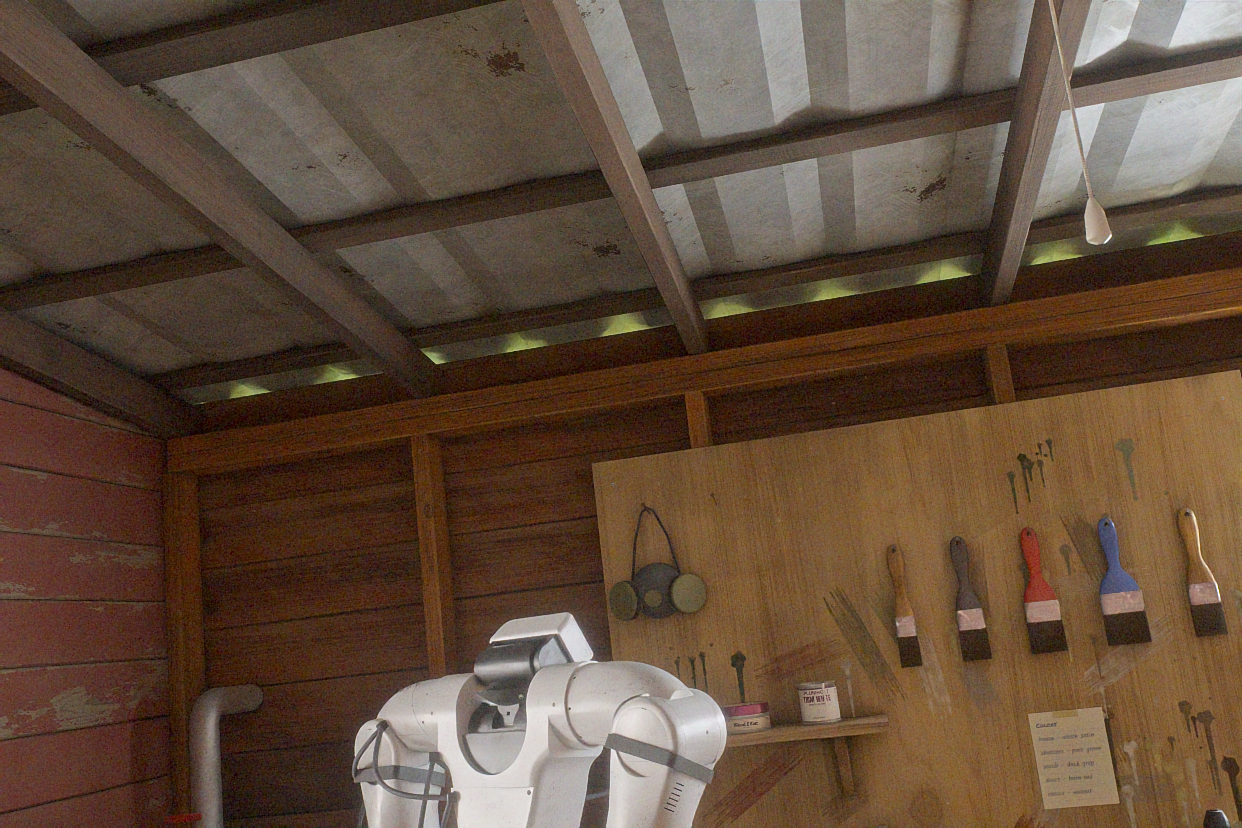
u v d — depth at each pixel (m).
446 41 1.491
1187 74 1.653
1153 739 2.013
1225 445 2.069
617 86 1.604
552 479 2.439
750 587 2.209
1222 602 2.026
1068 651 2.067
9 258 1.943
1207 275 2.136
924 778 2.083
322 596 2.505
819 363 2.264
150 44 1.394
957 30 1.558
